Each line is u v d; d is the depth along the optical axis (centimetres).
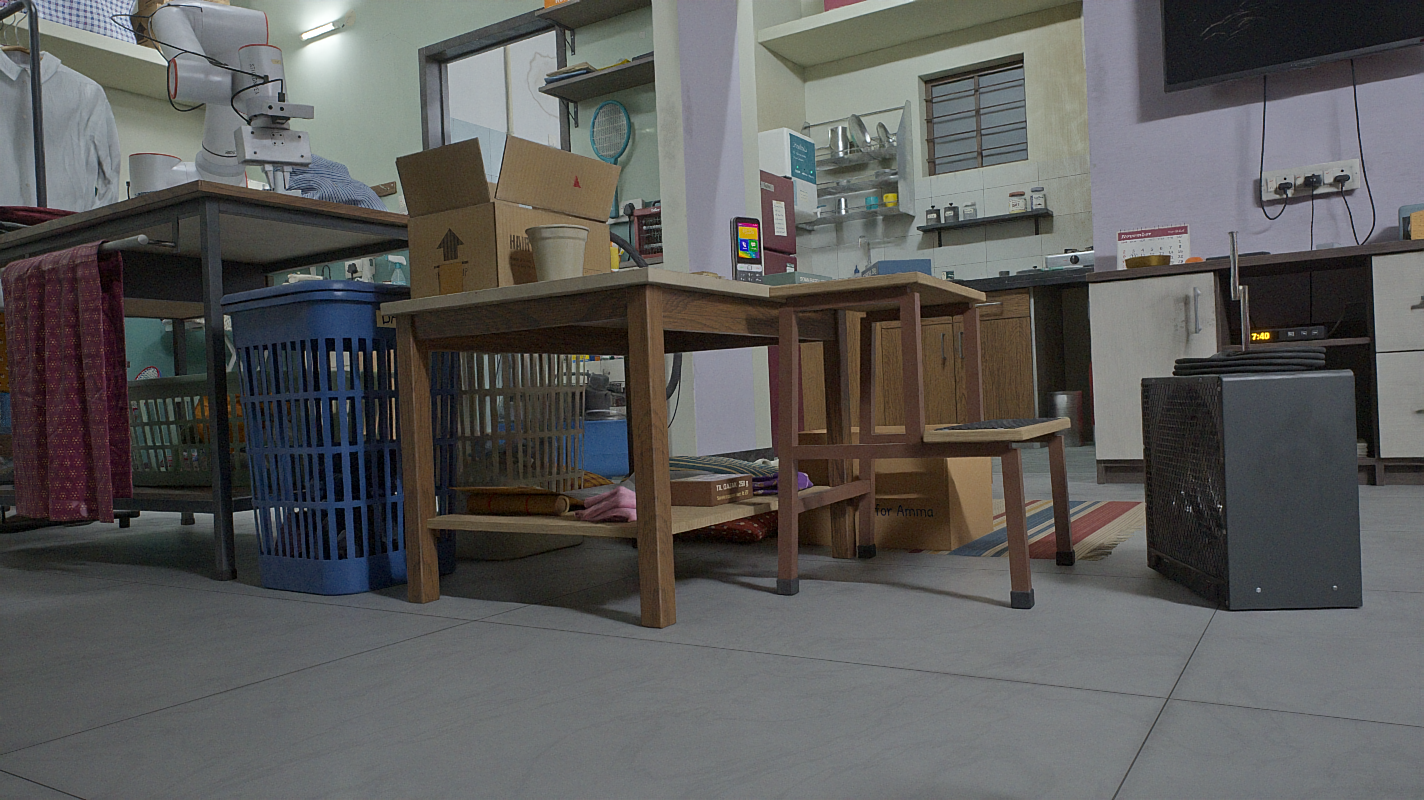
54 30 467.7
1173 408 147.2
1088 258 470.4
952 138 568.3
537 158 149.5
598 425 321.0
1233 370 130.4
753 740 85.1
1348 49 273.0
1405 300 249.1
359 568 164.5
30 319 200.9
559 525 139.8
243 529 272.7
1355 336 282.8
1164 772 74.1
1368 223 282.4
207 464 205.9
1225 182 301.4
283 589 170.7
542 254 142.0
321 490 175.4
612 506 140.4
